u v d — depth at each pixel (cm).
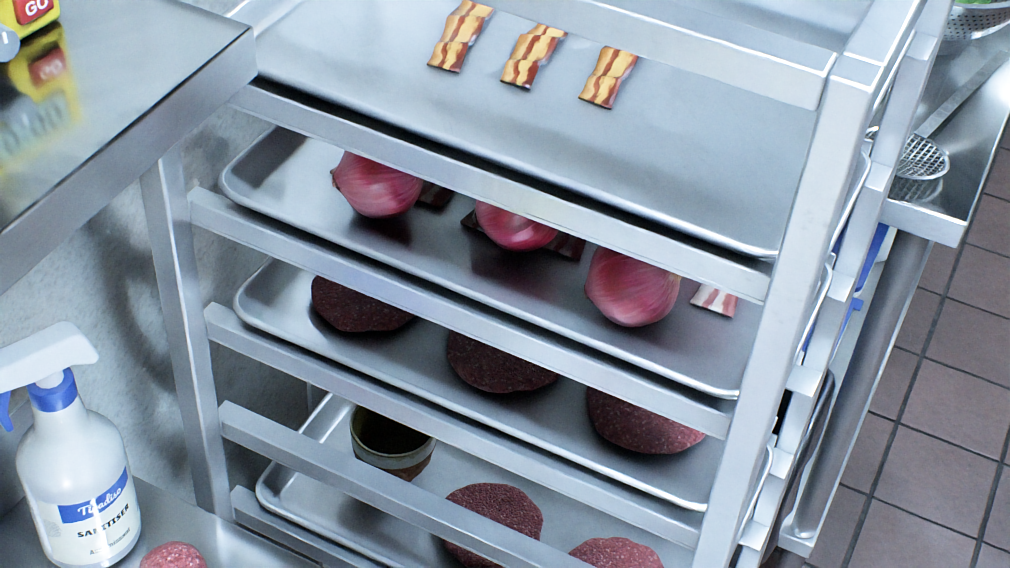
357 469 118.3
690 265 80.8
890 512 233.2
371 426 134.4
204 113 73.0
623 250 82.6
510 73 94.8
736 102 94.7
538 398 108.0
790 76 66.3
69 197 64.6
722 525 91.0
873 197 114.8
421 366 109.9
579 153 89.3
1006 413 252.1
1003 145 315.1
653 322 93.9
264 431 120.8
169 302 106.0
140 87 69.6
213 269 137.7
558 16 70.6
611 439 104.1
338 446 136.7
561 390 108.8
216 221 100.5
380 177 98.0
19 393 112.0
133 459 136.6
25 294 110.1
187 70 70.9
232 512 128.4
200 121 72.9
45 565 111.4
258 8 97.5
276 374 161.3
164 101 69.1
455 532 112.2
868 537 229.0
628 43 69.6
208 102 73.0
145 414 135.6
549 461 103.5
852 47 67.3
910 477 239.3
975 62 176.5
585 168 88.1
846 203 104.3
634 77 96.2
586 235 83.4
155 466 141.5
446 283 95.0
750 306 98.4
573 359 91.3
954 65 175.6
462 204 105.0
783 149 90.9
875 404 251.8
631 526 131.5
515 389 107.3
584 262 100.9
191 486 151.1
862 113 65.7
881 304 168.3
